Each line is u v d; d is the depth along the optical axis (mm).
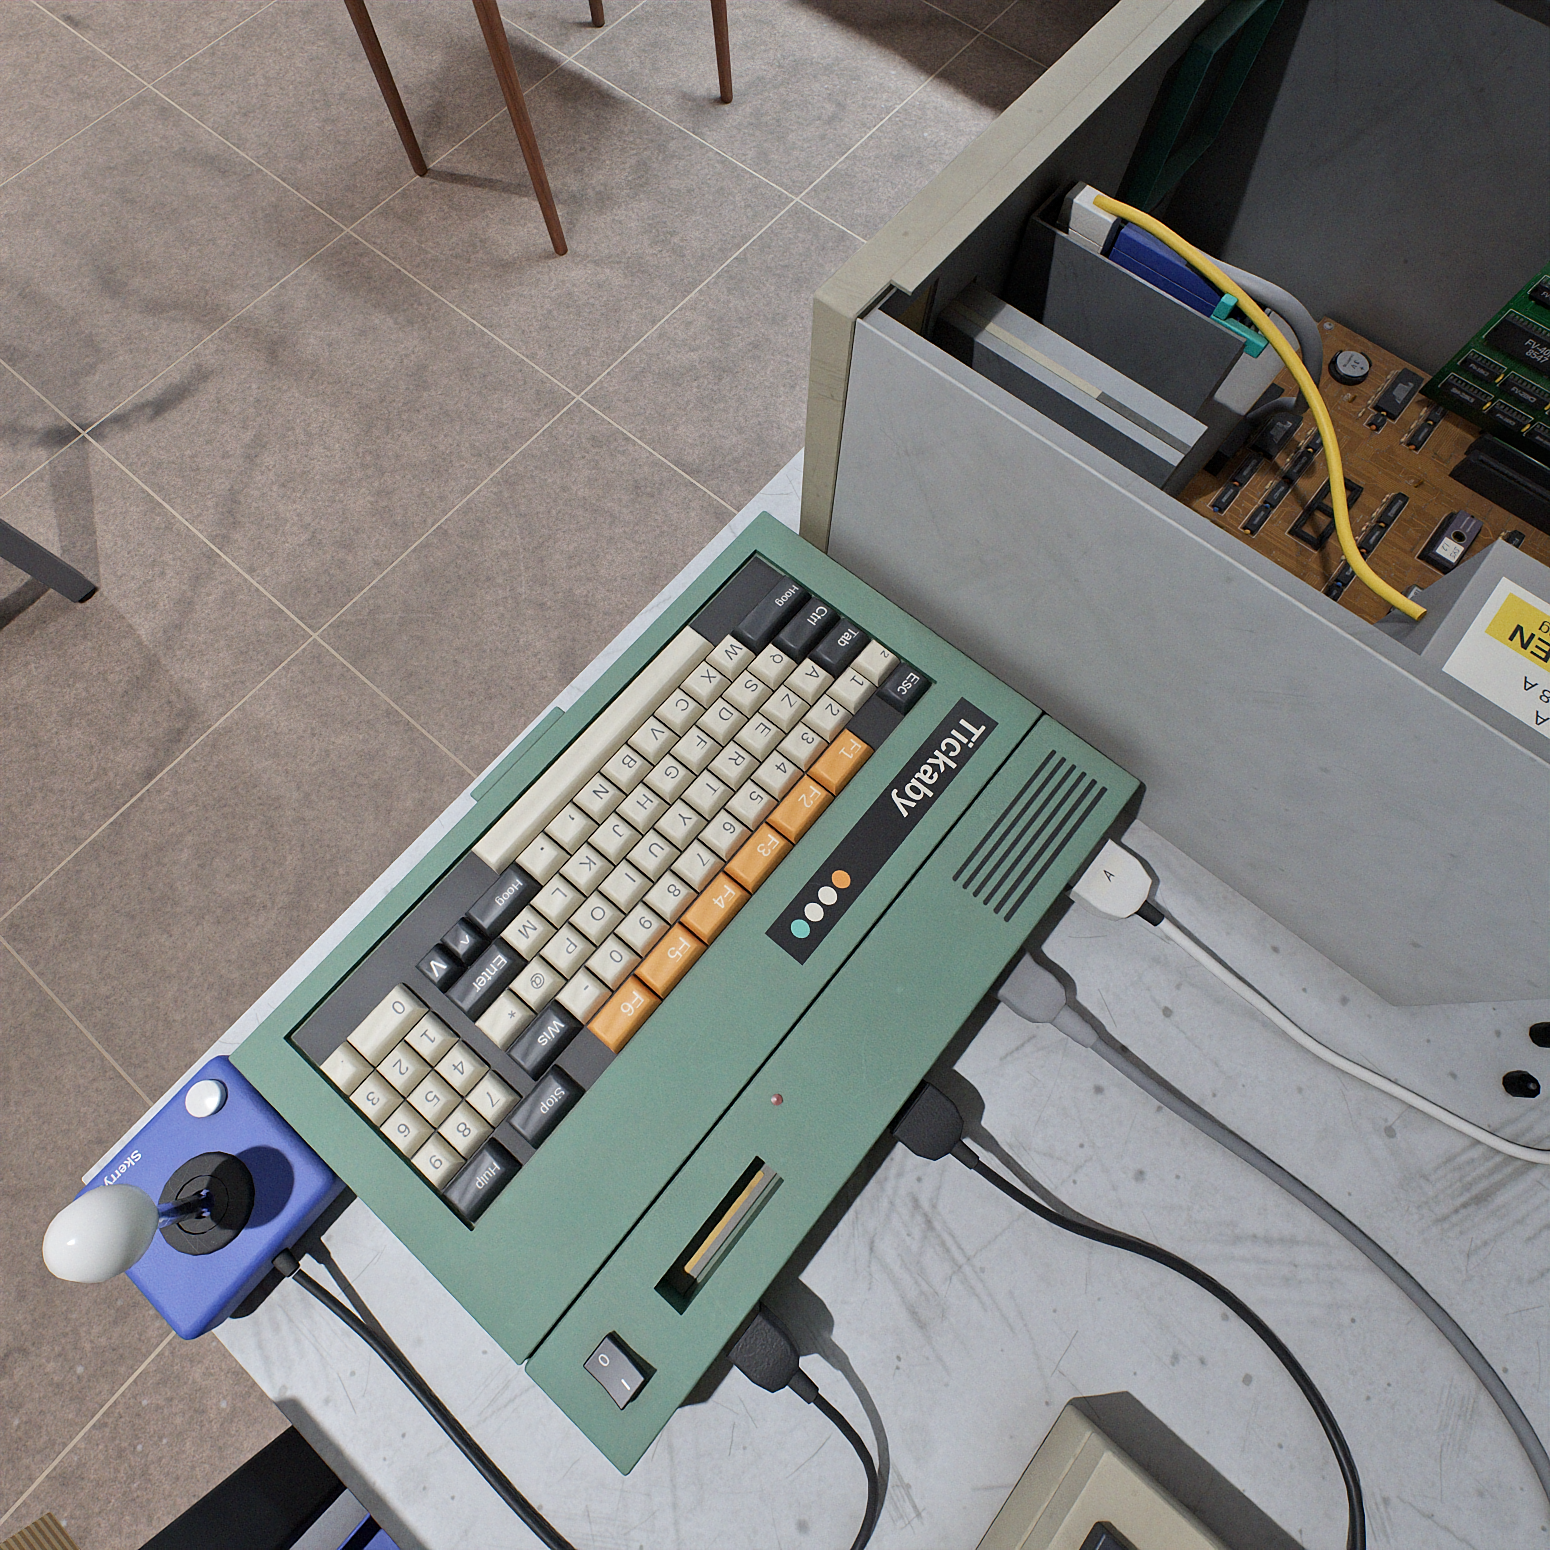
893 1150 396
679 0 1728
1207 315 355
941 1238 385
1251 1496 355
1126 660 347
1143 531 287
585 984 358
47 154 1605
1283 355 337
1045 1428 363
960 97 1642
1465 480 489
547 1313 325
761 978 363
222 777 1231
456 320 1482
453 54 1683
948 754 393
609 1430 314
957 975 363
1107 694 375
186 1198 350
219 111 1637
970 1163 364
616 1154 342
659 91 1650
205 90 1655
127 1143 372
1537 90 398
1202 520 280
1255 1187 391
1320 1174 392
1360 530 483
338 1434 363
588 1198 337
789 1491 356
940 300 348
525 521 1359
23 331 1478
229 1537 350
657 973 359
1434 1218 386
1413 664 264
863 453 360
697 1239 353
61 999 1137
